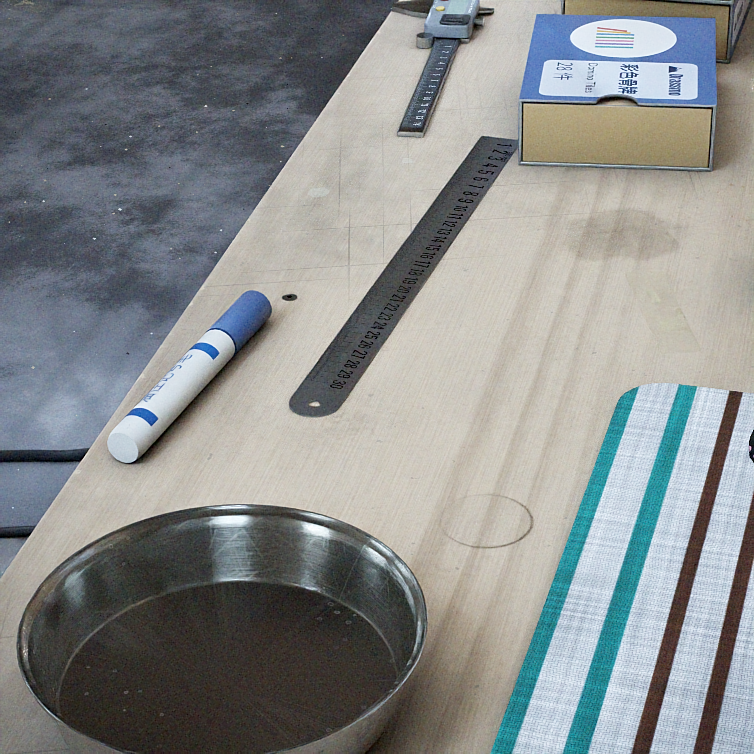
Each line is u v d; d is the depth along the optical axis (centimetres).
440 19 130.9
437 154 115.7
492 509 83.9
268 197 111.3
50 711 66.8
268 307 97.8
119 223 279.1
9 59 335.6
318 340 96.9
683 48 117.9
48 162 298.0
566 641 75.6
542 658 74.8
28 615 71.8
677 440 87.7
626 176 112.4
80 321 254.4
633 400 90.8
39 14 354.4
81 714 71.2
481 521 83.1
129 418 87.8
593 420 89.8
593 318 98.1
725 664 74.1
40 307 258.0
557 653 75.0
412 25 134.3
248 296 97.4
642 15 126.7
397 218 108.5
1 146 303.8
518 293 100.6
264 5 355.0
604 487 84.7
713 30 120.4
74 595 74.5
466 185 111.7
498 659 75.1
